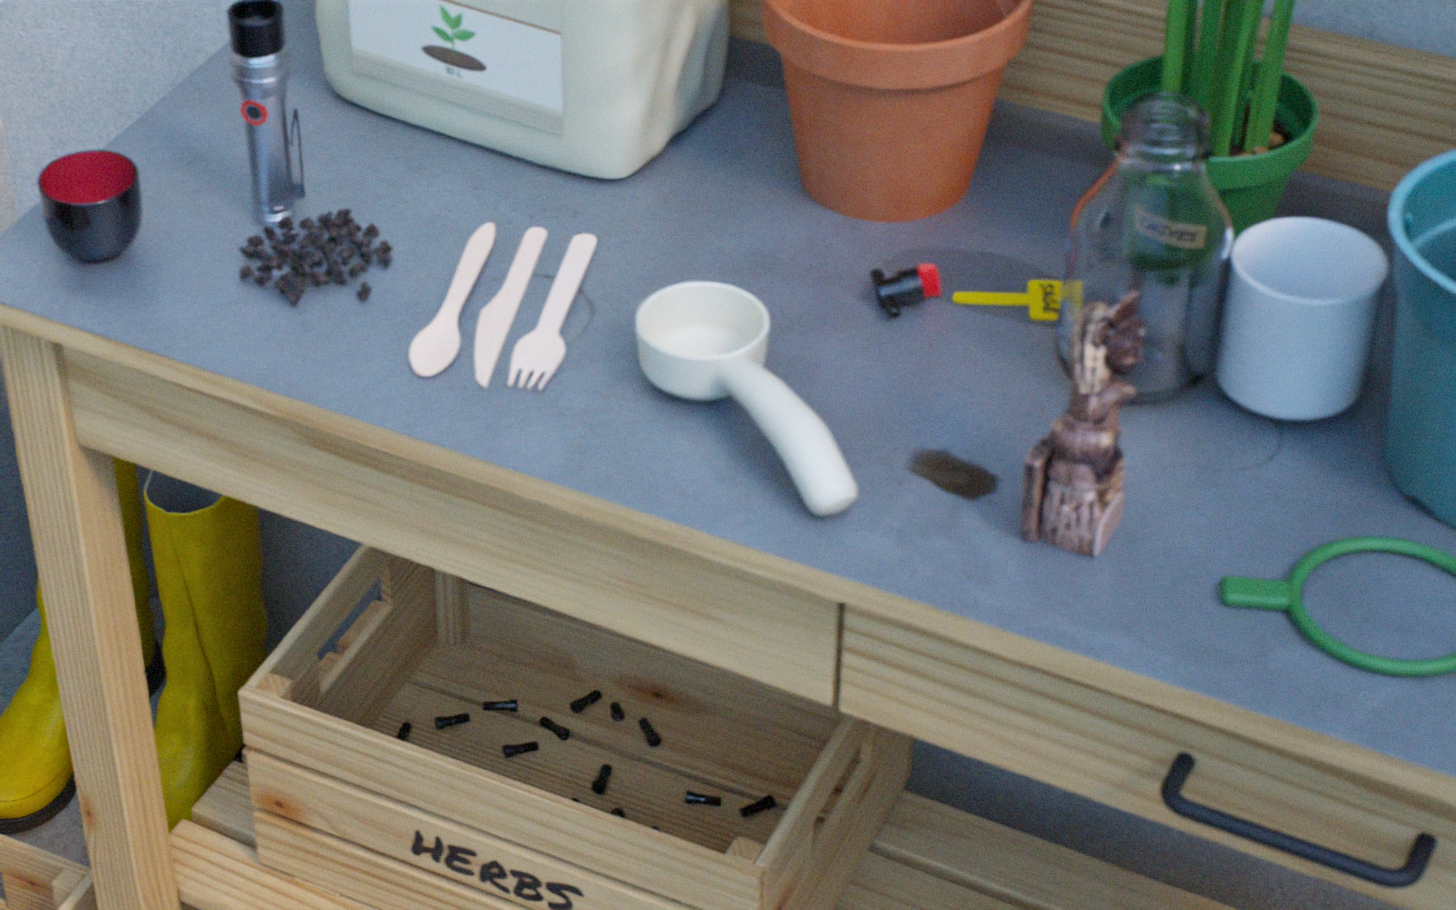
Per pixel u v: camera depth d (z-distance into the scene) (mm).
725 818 2146
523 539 1653
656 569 1606
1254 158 1578
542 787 2186
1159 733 1468
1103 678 1432
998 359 1622
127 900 2110
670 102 1790
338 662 2180
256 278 1732
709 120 1843
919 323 1655
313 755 2042
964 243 1714
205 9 2259
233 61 1714
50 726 2532
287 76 1722
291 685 2051
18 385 1820
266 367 1672
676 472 1566
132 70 2346
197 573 2388
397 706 2269
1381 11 1718
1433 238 1486
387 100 1861
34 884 2262
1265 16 1761
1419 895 1435
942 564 1490
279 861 2141
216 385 1681
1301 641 1424
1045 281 1673
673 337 1645
